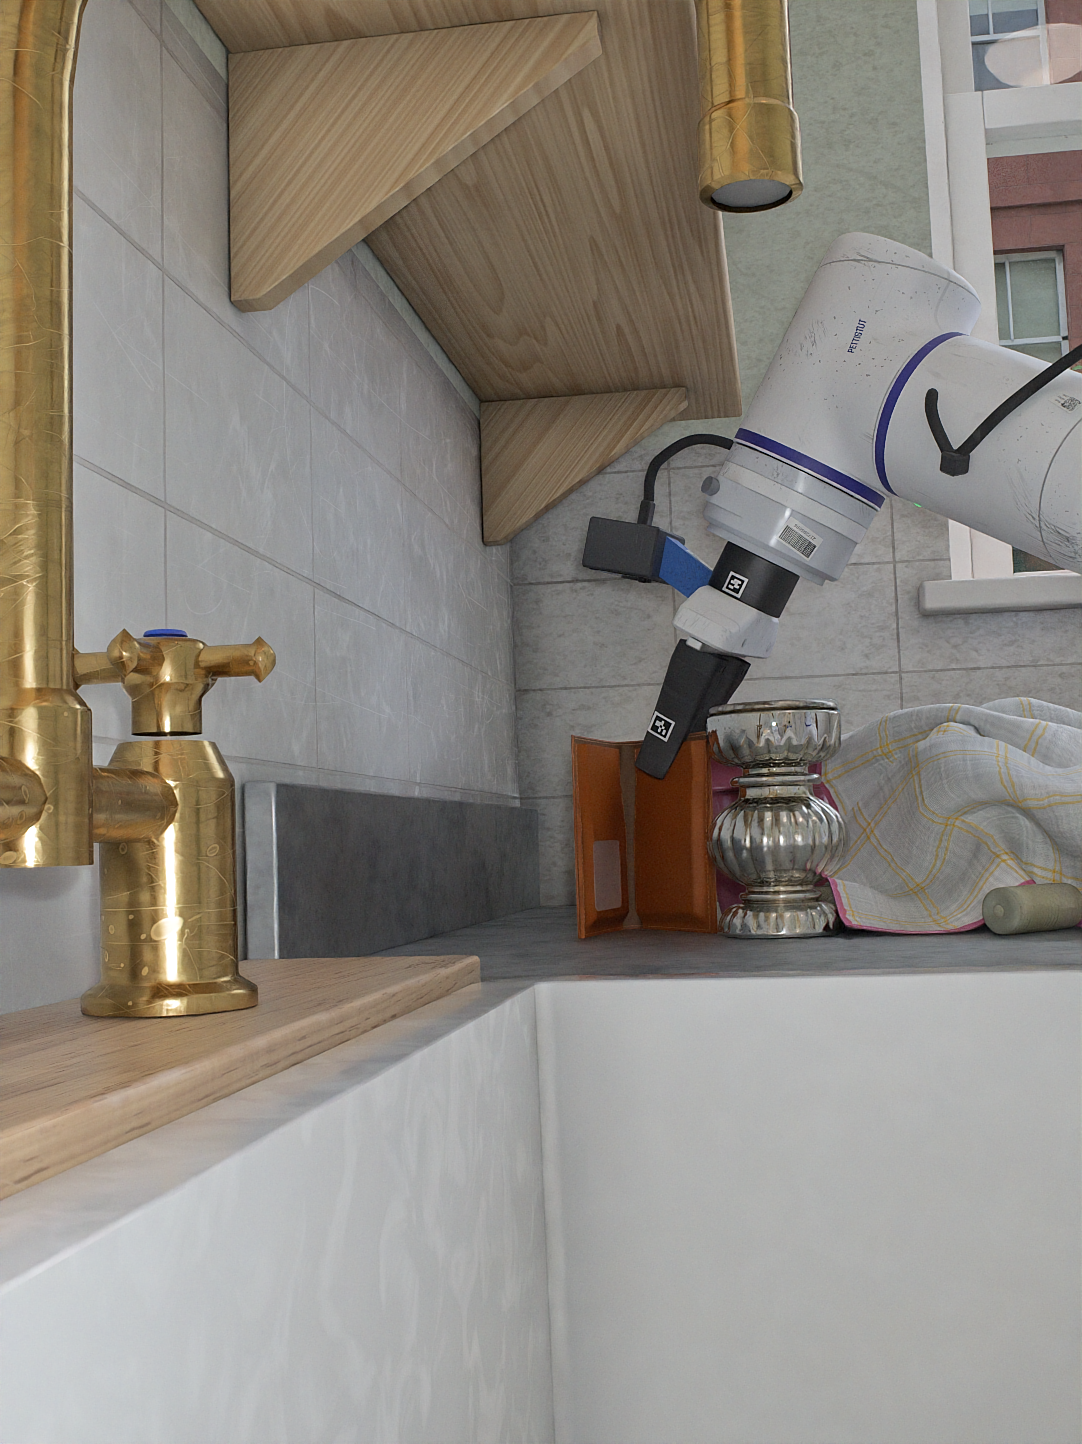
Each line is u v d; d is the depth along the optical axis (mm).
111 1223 241
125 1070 341
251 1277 297
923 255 886
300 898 726
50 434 394
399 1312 401
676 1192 626
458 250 976
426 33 708
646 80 764
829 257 917
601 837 951
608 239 966
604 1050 636
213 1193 281
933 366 856
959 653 1376
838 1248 614
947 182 1711
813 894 874
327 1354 340
